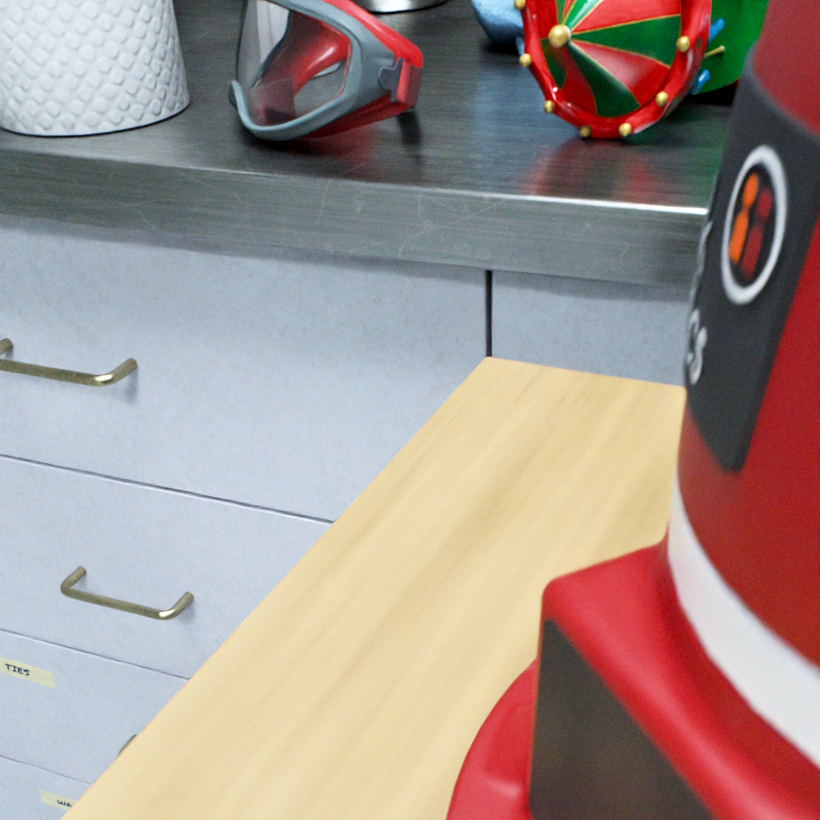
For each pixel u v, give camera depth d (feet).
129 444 2.446
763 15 1.809
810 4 0.346
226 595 2.646
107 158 1.903
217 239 1.915
